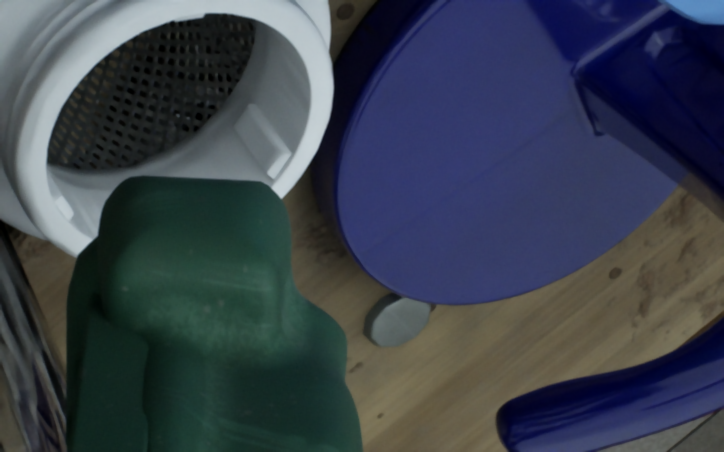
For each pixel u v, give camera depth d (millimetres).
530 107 347
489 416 423
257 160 236
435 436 419
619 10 341
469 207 357
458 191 353
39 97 209
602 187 372
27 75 211
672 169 337
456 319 395
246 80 244
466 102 338
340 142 332
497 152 351
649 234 408
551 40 338
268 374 142
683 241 415
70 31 210
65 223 222
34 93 209
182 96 257
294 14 219
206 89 254
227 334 144
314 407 138
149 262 143
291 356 145
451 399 412
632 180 375
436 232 357
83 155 251
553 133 355
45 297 336
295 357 145
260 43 241
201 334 143
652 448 1976
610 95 341
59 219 221
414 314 384
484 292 376
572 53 343
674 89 339
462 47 329
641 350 435
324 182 341
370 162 337
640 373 306
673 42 344
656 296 424
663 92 337
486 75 336
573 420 308
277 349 145
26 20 214
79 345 151
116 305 143
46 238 223
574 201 370
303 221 354
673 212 407
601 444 312
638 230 405
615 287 414
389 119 332
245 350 144
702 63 340
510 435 311
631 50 344
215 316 144
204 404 136
